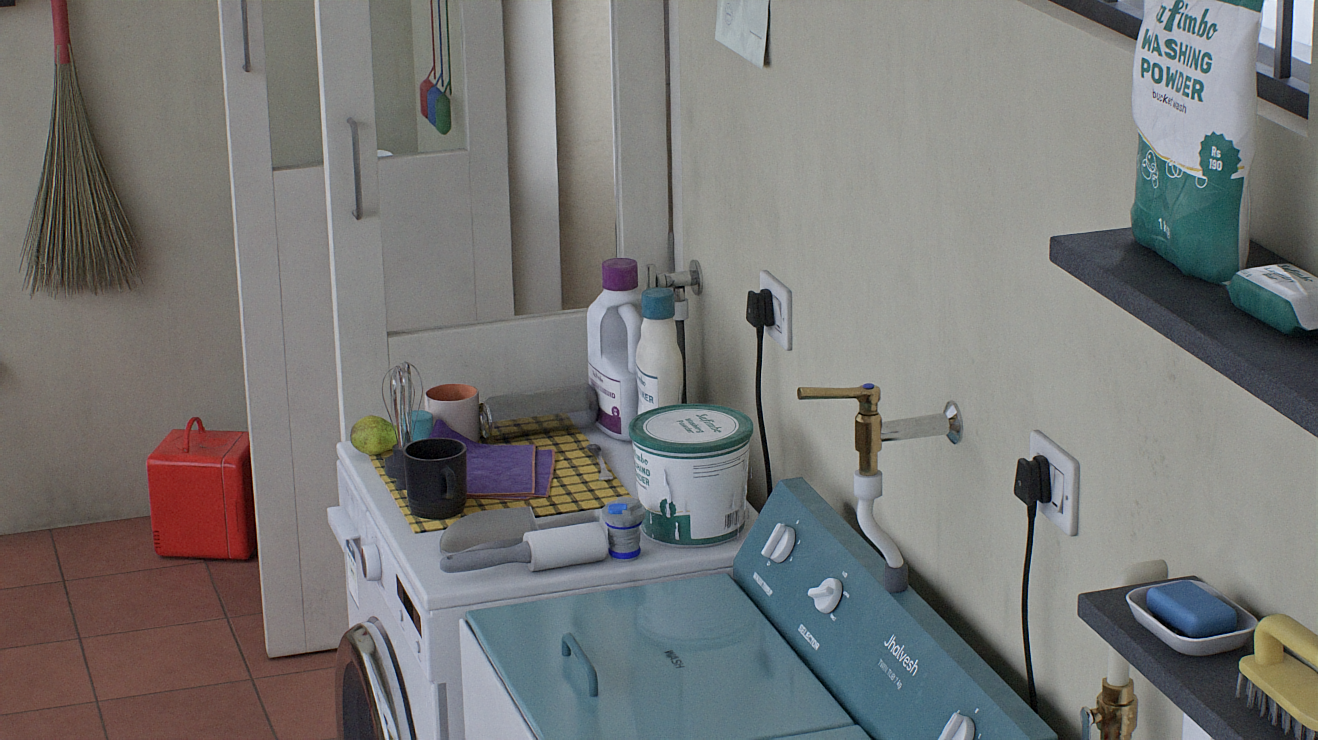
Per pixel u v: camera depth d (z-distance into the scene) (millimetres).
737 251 3952
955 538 3278
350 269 4116
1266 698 2417
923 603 3241
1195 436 2647
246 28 4943
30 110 5750
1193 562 2682
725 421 3745
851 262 3507
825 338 3636
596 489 3915
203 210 5929
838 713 3239
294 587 5354
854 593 3339
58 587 5747
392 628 3858
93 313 5928
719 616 3504
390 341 4170
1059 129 2862
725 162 3956
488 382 4238
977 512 3202
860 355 3516
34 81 5734
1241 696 2422
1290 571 2495
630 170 4198
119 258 5865
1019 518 3085
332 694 5247
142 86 5805
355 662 3906
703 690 3306
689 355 4242
